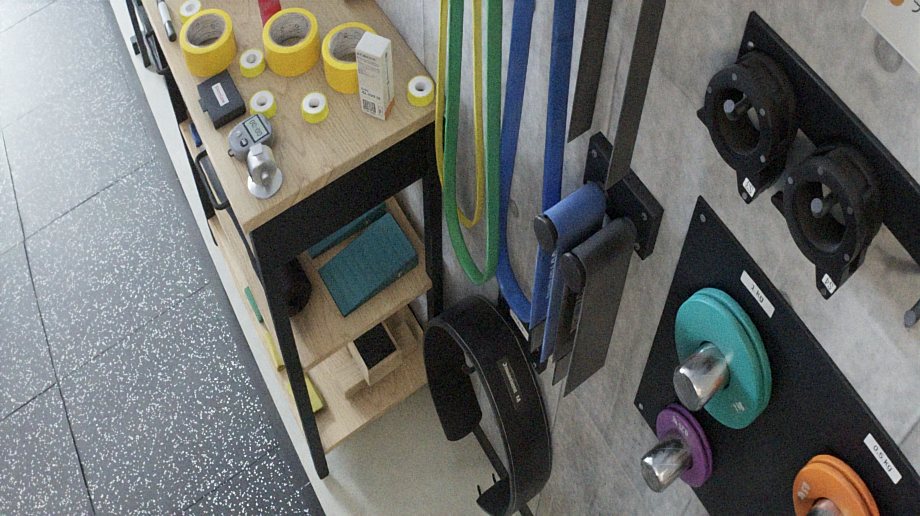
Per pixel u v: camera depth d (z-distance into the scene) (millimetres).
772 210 756
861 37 582
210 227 2187
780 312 790
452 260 1672
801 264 744
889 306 654
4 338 2100
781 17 653
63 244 2274
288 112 1355
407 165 1426
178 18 1488
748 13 687
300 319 1645
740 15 698
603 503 1421
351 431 1871
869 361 700
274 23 1405
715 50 746
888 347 671
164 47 1445
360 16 1485
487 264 1226
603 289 980
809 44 635
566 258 935
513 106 1074
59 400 2008
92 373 2054
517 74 1032
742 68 654
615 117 947
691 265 906
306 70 1405
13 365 2056
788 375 812
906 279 626
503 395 1401
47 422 1973
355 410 1899
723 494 1020
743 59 678
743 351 814
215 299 2184
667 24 796
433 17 1306
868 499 730
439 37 1189
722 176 808
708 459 992
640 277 1030
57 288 2192
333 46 1392
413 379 1945
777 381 833
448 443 1981
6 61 2707
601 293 984
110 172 2421
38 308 2155
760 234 785
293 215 1313
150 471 1918
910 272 619
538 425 1440
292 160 1299
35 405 1997
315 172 1286
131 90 2611
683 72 803
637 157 936
